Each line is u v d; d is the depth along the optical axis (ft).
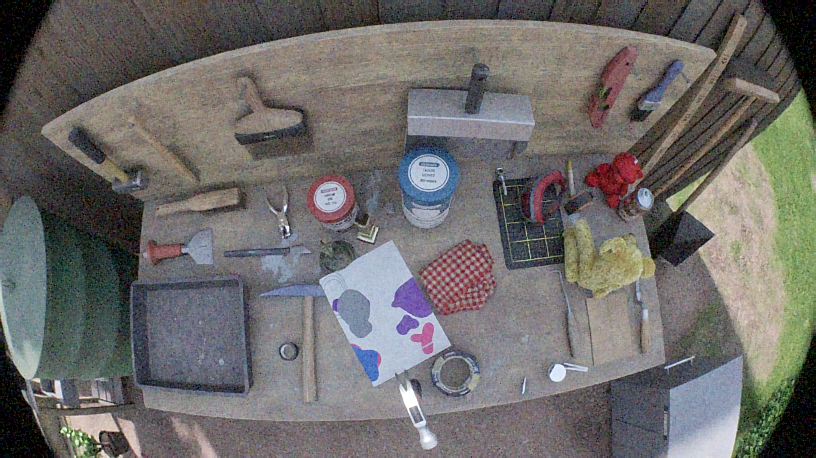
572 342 2.765
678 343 5.438
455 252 3.007
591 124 2.527
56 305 2.101
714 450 3.157
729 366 3.515
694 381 3.517
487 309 2.931
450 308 2.873
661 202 6.192
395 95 2.247
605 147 3.163
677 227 4.695
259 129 2.165
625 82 2.167
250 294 2.990
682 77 2.042
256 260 3.070
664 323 5.561
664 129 3.419
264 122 2.118
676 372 4.218
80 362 2.465
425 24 1.711
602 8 1.838
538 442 5.119
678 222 4.765
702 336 5.437
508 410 5.292
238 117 2.230
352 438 5.217
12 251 1.992
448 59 1.952
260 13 1.745
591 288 2.794
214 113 2.134
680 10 1.724
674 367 4.563
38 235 2.064
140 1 1.372
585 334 2.847
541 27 1.712
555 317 2.897
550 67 2.042
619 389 4.802
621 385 4.752
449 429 5.236
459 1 1.846
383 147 2.892
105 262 3.082
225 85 1.899
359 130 2.608
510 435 5.175
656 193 4.018
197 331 2.890
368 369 2.811
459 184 3.226
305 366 2.745
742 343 5.303
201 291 2.988
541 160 3.282
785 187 6.274
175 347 2.846
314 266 3.051
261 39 1.960
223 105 2.075
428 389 2.766
